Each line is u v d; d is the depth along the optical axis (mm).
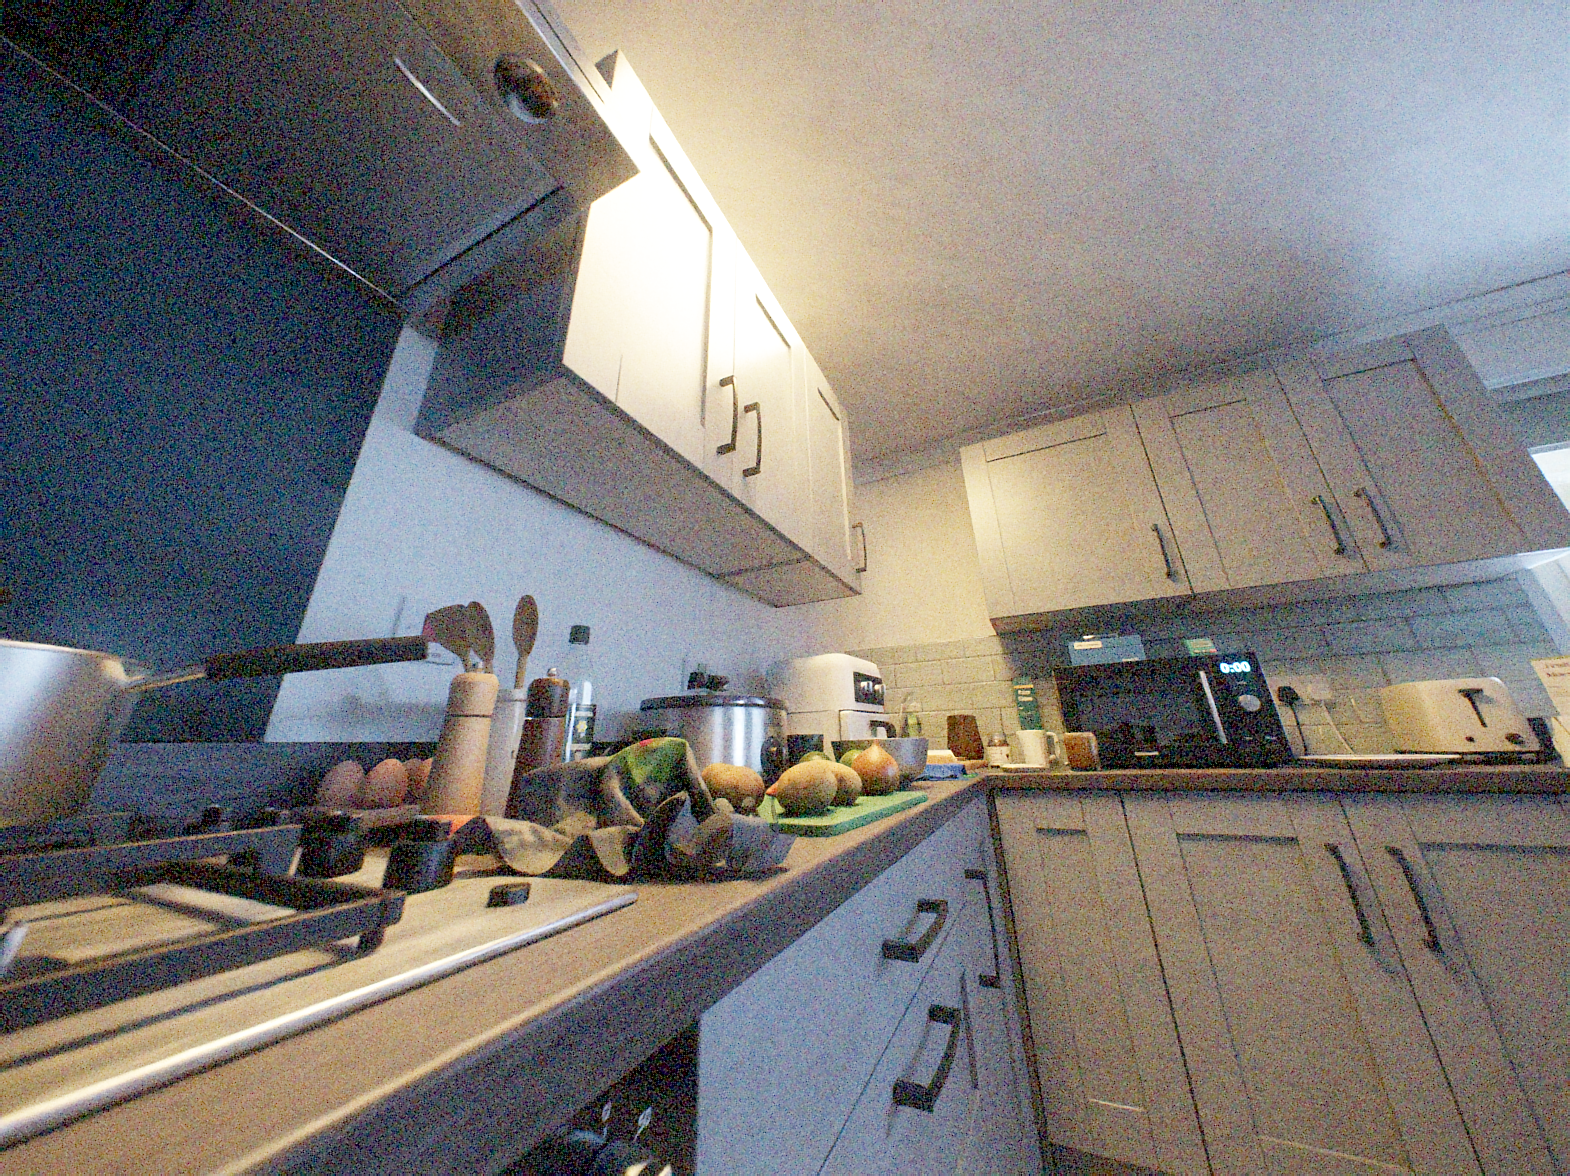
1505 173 1294
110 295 511
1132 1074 1100
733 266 1176
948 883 800
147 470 512
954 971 734
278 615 581
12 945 191
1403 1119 925
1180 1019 1087
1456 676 1457
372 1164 123
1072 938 1215
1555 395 1608
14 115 478
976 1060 754
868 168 1243
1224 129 1184
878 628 2281
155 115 521
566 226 749
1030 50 1039
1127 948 1159
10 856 189
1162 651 1783
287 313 642
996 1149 766
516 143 554
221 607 541
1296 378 1602
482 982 187
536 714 583
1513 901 954
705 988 237
